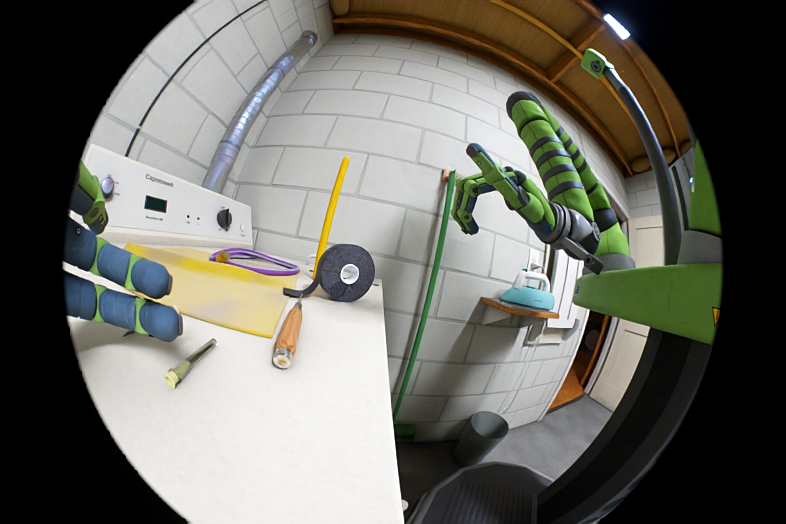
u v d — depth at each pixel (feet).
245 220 1.833
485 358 2.385
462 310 2.324
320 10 0.997
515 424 2.554
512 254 2.357
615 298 0.476
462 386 2.382
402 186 2.220
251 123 1.525
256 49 0.858
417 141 2.214
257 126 1.933
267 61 1.212
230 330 0.303
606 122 1.882
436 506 0.706
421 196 2.242
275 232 2.126
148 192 0.439
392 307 2.262
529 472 0.881
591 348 6.986
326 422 0.182
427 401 2.351
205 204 1.130
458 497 0.794
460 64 2.202
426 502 0.776
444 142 2.238
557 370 2.569
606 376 2.534
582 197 0.592
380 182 2.199
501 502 0.567
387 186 2.207
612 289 0.516
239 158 1.889
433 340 2.315
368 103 2.135
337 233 2.183
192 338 0.204
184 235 0.885
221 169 1.405
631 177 2.411
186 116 0.668
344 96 2.101
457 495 0.827
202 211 1.097
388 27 2.013
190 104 0.619
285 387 0.223
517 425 2.565
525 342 2.378
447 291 2.299
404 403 2.325
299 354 0.332
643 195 2.005
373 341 0.497
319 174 2.136
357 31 2.005
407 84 2.161
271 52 1.128
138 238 0.404
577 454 1.028
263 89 1.363
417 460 1.932
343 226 2.186
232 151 1.449
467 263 2.309
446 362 2.346
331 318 0.594
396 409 2.141
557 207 0.589
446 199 2.107
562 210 0.579
